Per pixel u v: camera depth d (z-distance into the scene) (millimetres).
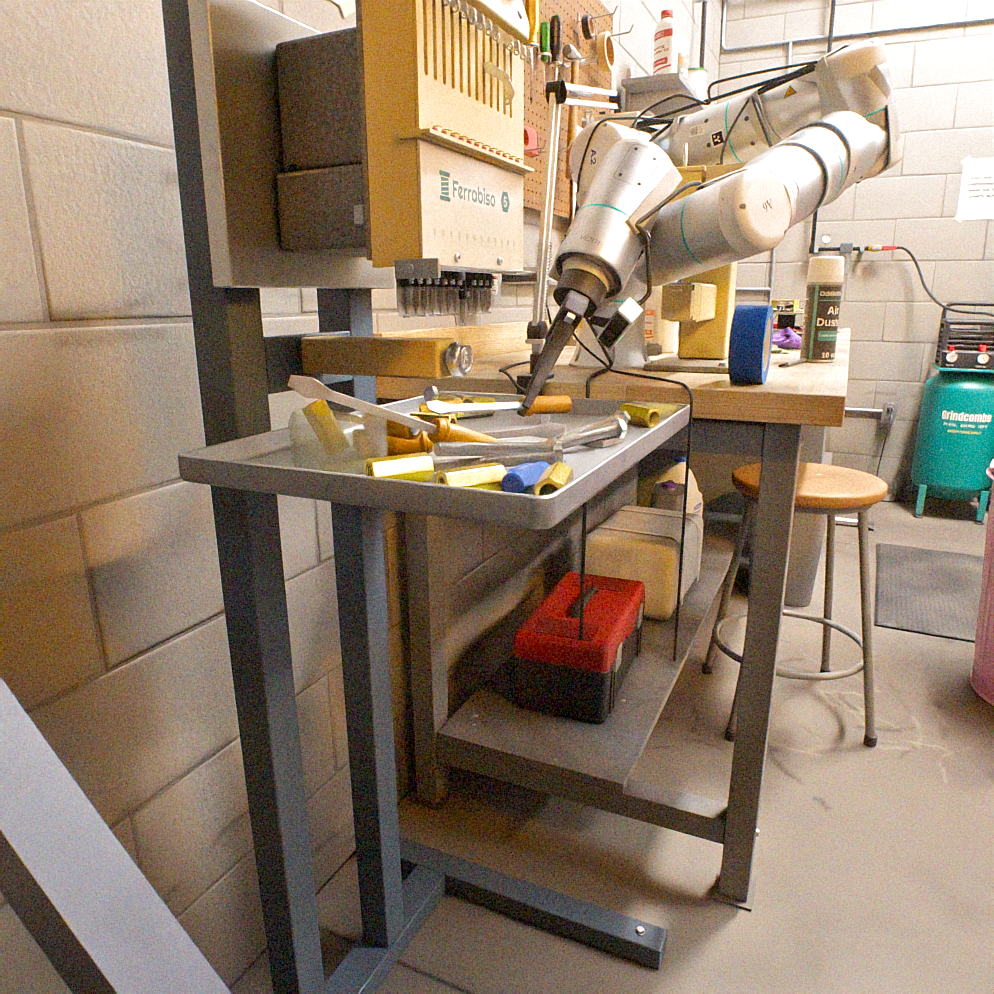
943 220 3529
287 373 798
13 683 763
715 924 1235
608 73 2161
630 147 930
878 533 3284
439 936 1218
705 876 1341
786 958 1166
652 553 1938
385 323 1311
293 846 898
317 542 1207
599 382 1128
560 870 1360
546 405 890
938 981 1115
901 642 2244
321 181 688
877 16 3437
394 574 1432
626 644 1640
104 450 832
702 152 1221
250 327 740
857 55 1008
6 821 214
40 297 745
